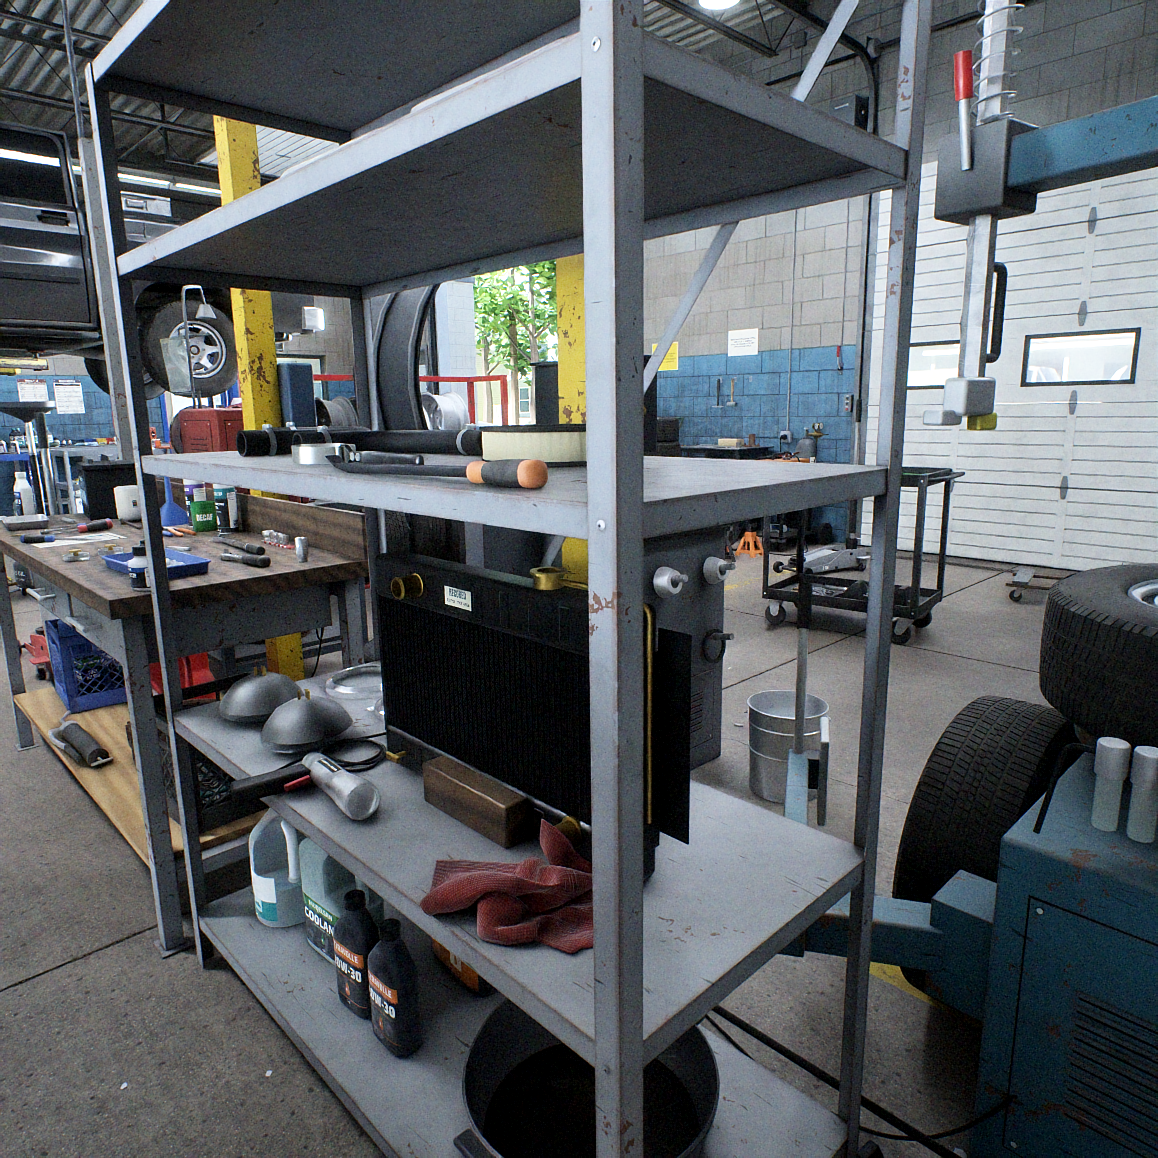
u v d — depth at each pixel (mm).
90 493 2954
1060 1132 1216
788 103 792
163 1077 1568
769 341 7588
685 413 8424
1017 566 6239
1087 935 1146
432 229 1339
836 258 6996
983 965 1286
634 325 678
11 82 8152
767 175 1054
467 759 1338
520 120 837
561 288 1635
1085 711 1306
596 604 729
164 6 1218
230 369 6947
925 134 6324
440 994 1581
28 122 9374
